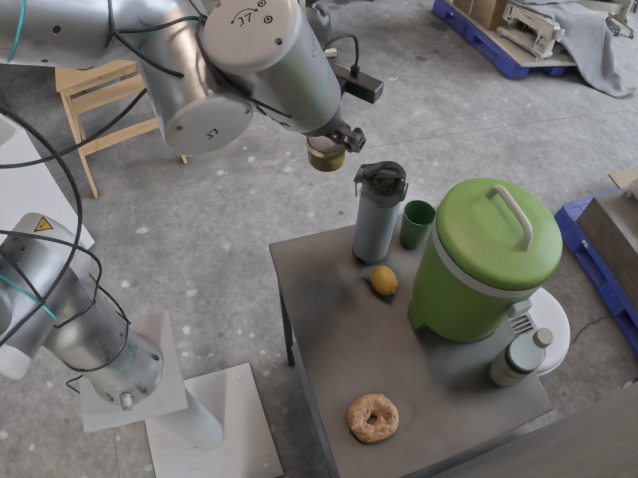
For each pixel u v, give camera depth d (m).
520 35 2.864
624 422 0.356
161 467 1.288
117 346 0.609
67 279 0.467
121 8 0.338
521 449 0.744
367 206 0.763
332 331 0.813
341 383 0.747
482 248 0.572
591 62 2.853
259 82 0.368
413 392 0.735
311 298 0.858
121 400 0.683
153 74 0.386
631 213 1.633
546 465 0.373
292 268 0.902
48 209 1.568
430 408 0.715
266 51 0.334
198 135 0.403
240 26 0.341
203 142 0.421
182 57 0.378
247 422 1.410
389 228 0.808
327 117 0.500
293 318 0.829
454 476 0.838
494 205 0.619
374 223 0.787
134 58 0.419
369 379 0.752
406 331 0.813
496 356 0.737
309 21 2.769
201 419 1.098
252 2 0.341
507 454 0.790
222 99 0.374
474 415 0.704
